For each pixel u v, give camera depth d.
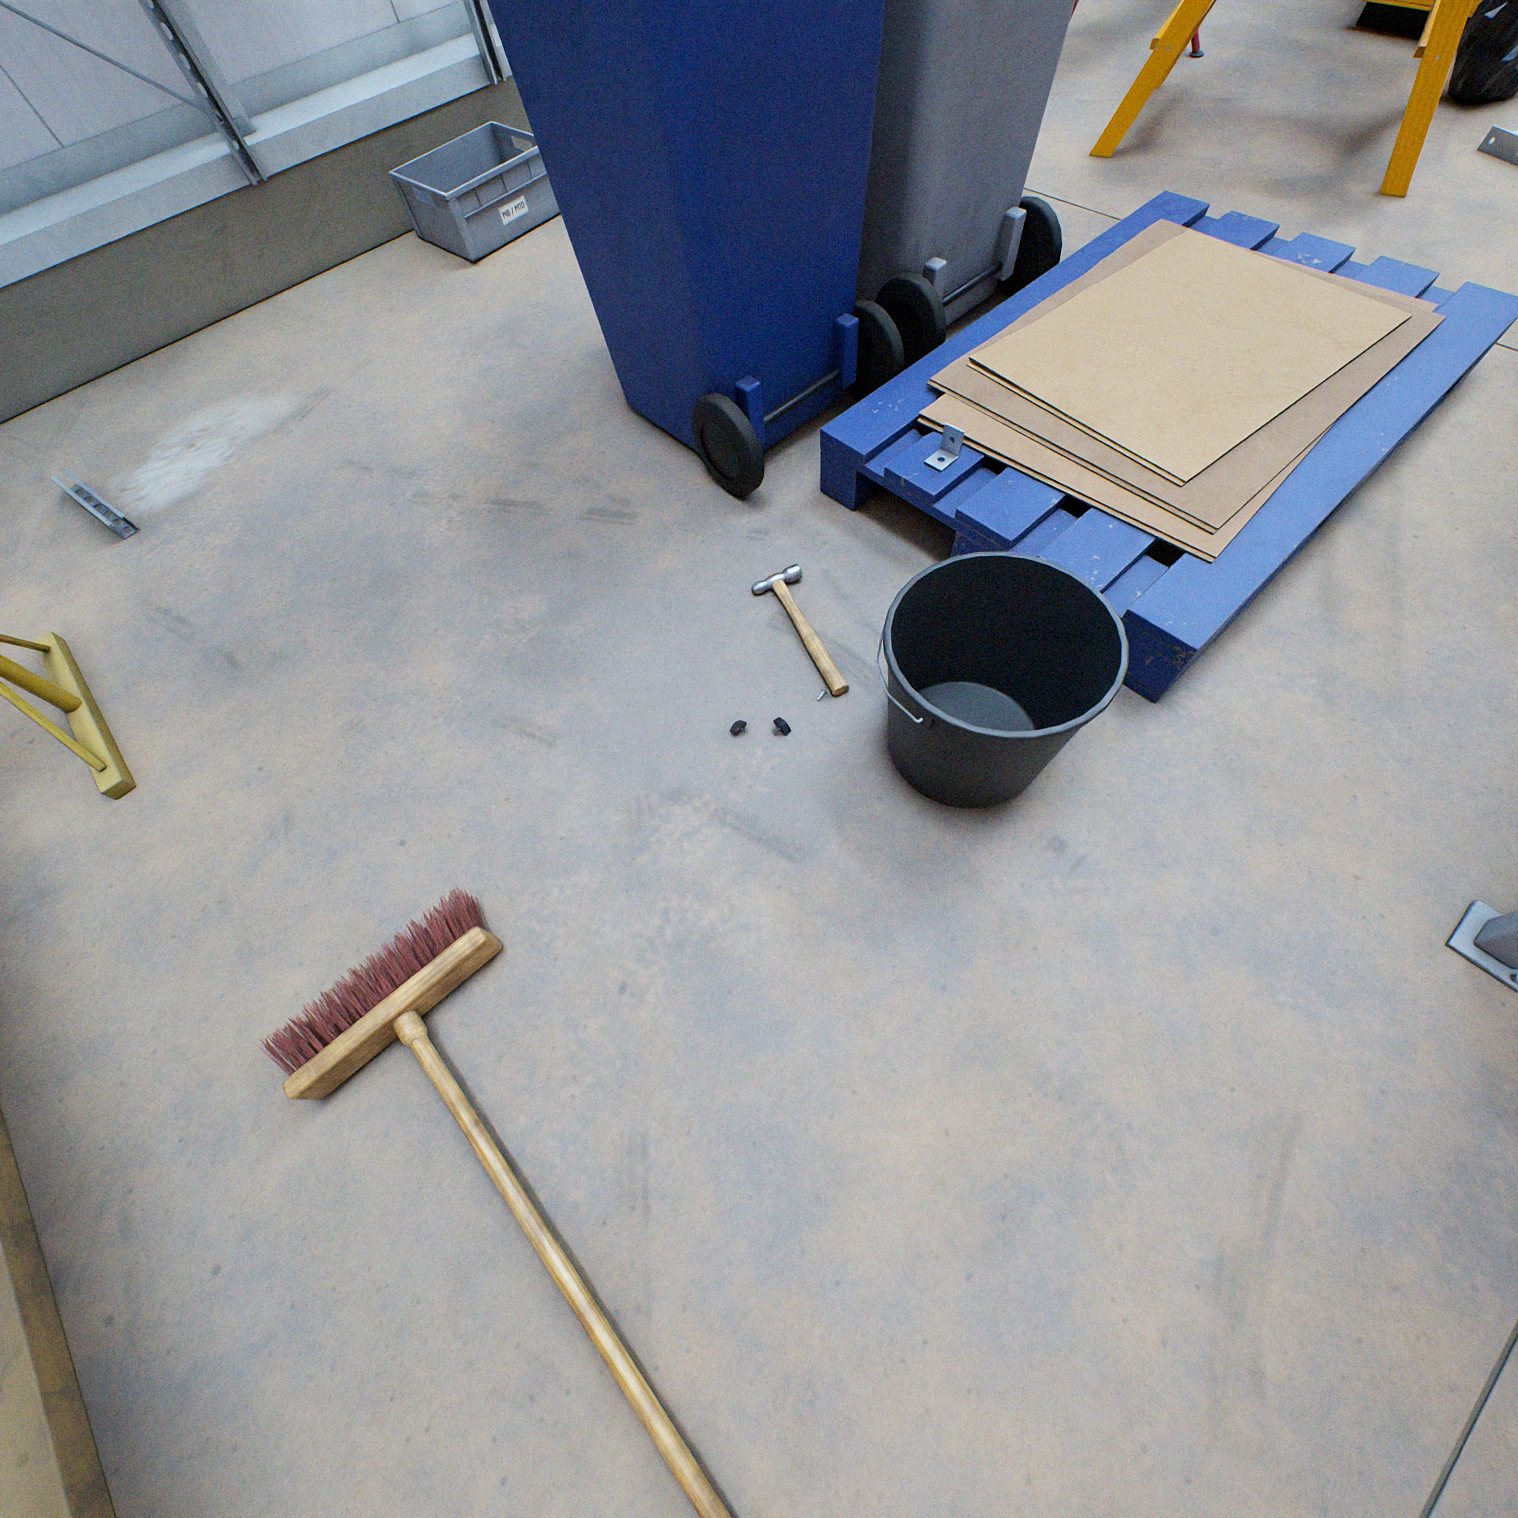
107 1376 0.779
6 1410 0.735
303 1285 0.806
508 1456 0.718
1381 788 0.990
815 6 0.909
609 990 0.942
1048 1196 0.788
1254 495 1.075
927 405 1.269
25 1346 0.762
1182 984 0.885
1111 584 1.053
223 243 1.835
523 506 1.444
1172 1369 0.708
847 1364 0.731
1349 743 1.028
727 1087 0.871
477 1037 0.926
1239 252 1.382
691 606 1.269
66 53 1.590
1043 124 2.100
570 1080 0.890
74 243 1.656
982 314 1.642
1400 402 1.168
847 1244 0.782
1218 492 1.080
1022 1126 0.824
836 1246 0.782
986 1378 0.716
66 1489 0.702
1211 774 1.023
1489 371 1.398
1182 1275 0.744
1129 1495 0.666
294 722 1.214
